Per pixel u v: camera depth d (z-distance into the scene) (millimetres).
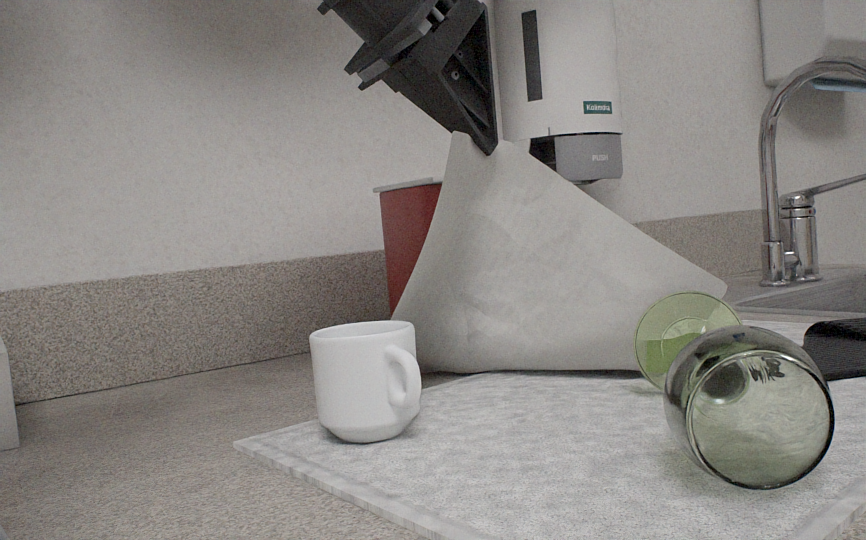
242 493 361
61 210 675
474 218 539
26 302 626
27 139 659
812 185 1350
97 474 411
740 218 1167
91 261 690
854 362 476
